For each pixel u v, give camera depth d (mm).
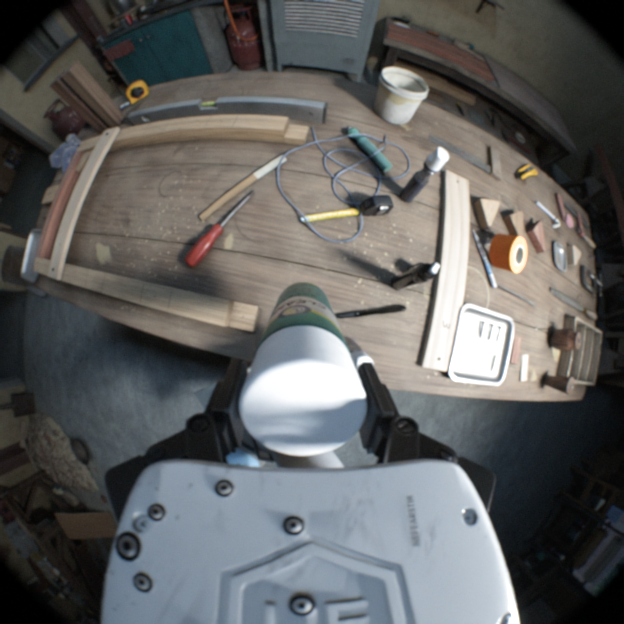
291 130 404
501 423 1196
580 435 1242
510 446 1197
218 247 416
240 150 421
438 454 73
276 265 418
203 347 410
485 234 437
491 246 404
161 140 405
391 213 429
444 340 411
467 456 1182
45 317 1090
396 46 689
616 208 640
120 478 51
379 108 409
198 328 410
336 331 139
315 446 104
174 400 1130
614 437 1305
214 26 681
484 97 1123
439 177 436
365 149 414
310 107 383
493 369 428
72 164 358
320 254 421
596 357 410
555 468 1219
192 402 1134
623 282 676
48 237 364
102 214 406
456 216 419
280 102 375
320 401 95
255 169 421
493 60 685
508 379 431
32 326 1076
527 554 1195
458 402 1186
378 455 89
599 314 1279
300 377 91
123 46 500
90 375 1105
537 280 441
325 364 91
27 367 1058
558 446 1222
